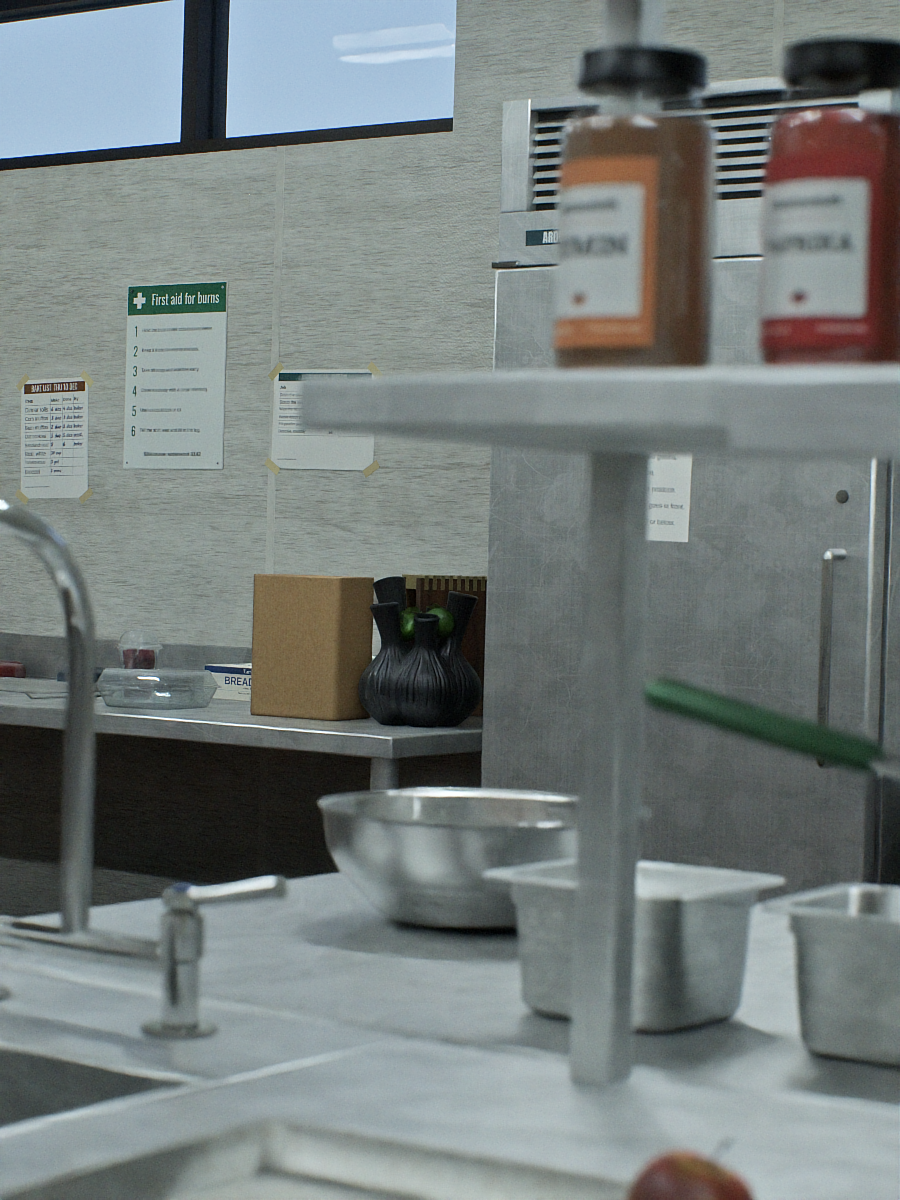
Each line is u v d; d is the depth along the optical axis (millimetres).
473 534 5303
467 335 5310
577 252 1401
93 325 5920
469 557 5309
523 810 2441
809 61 1360
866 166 1343
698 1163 1179
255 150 5638
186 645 5691
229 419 5683
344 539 5497
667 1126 1506
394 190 5418
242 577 5662
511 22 5245
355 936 2199
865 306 1345
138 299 5834
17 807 6065
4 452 6087
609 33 1609
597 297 1392
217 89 5886
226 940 2156
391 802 2419
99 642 5843
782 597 3995
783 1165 1416
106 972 1980
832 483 3944
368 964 2055
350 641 4847
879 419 1187
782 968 2092
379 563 5443
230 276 5680
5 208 6085
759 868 4019
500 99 5261
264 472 5625
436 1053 1704
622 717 1609
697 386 1264
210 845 5718
